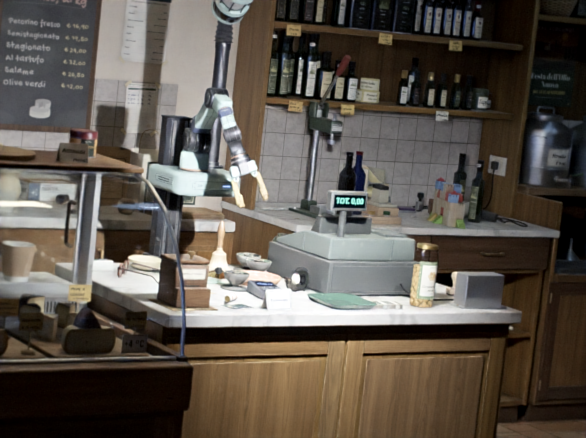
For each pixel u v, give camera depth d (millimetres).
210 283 5476
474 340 5547
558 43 8590
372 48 8014
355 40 7958
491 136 8359
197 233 7000
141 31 7378
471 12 8034
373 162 8120
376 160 8127
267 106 7766
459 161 8158
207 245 7034
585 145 8462
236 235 7625
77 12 7196
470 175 8435
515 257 7868
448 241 7651
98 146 7192
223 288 5401
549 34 8550
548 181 8272
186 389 4733
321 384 5265
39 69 7148
